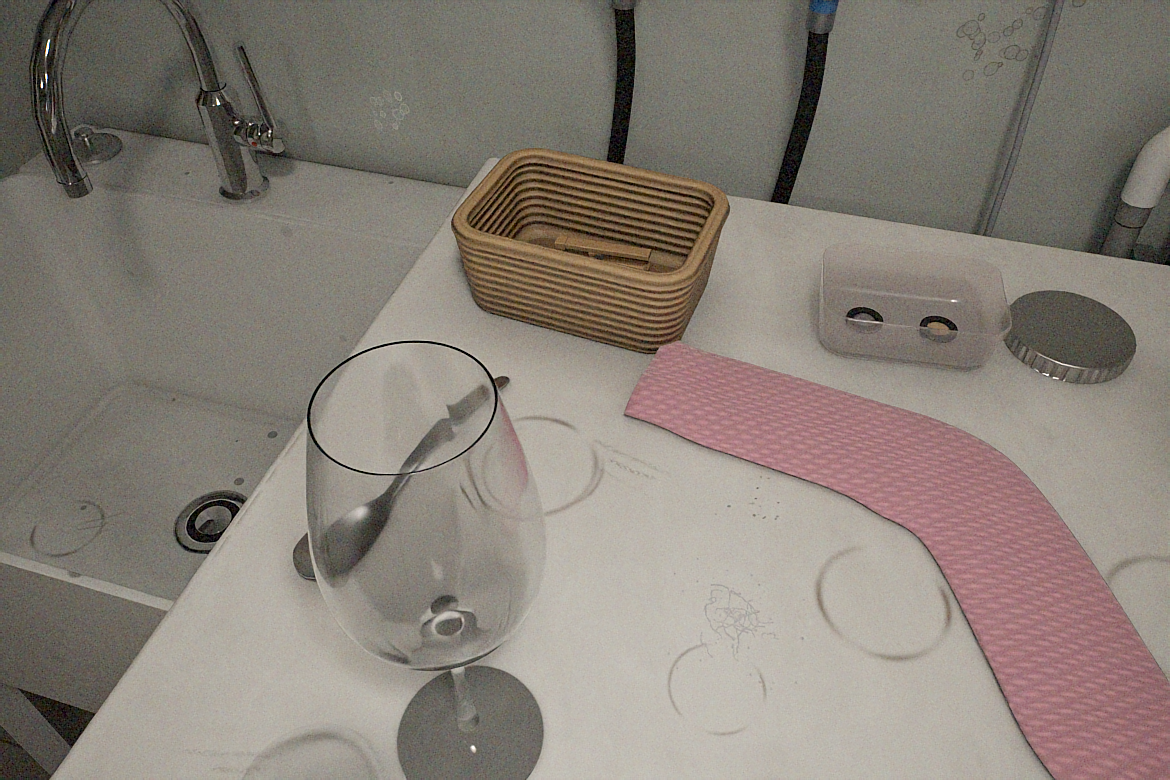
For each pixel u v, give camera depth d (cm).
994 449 55.0
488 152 94.9
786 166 80.5
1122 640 45.8
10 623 75.8
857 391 59.4
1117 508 52.6
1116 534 51.3
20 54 104.5
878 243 70.9
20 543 103.1
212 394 117.0
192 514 105.9
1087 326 61.8
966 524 50.7
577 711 44.0
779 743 42.9
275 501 53.1
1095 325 61.8
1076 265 68.8
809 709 44.1
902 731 43.3
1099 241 82.2
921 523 51.1
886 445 54.8
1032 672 44.5
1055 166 78.6
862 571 49.6
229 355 110.8
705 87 83.0
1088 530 51.5
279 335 105.7
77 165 73.8
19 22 101.3
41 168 101.4
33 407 108.4
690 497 53.3
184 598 48.6
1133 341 60.7
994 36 72.9
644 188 65.2
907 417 56.7
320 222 94.0
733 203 74.9
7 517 105.7
